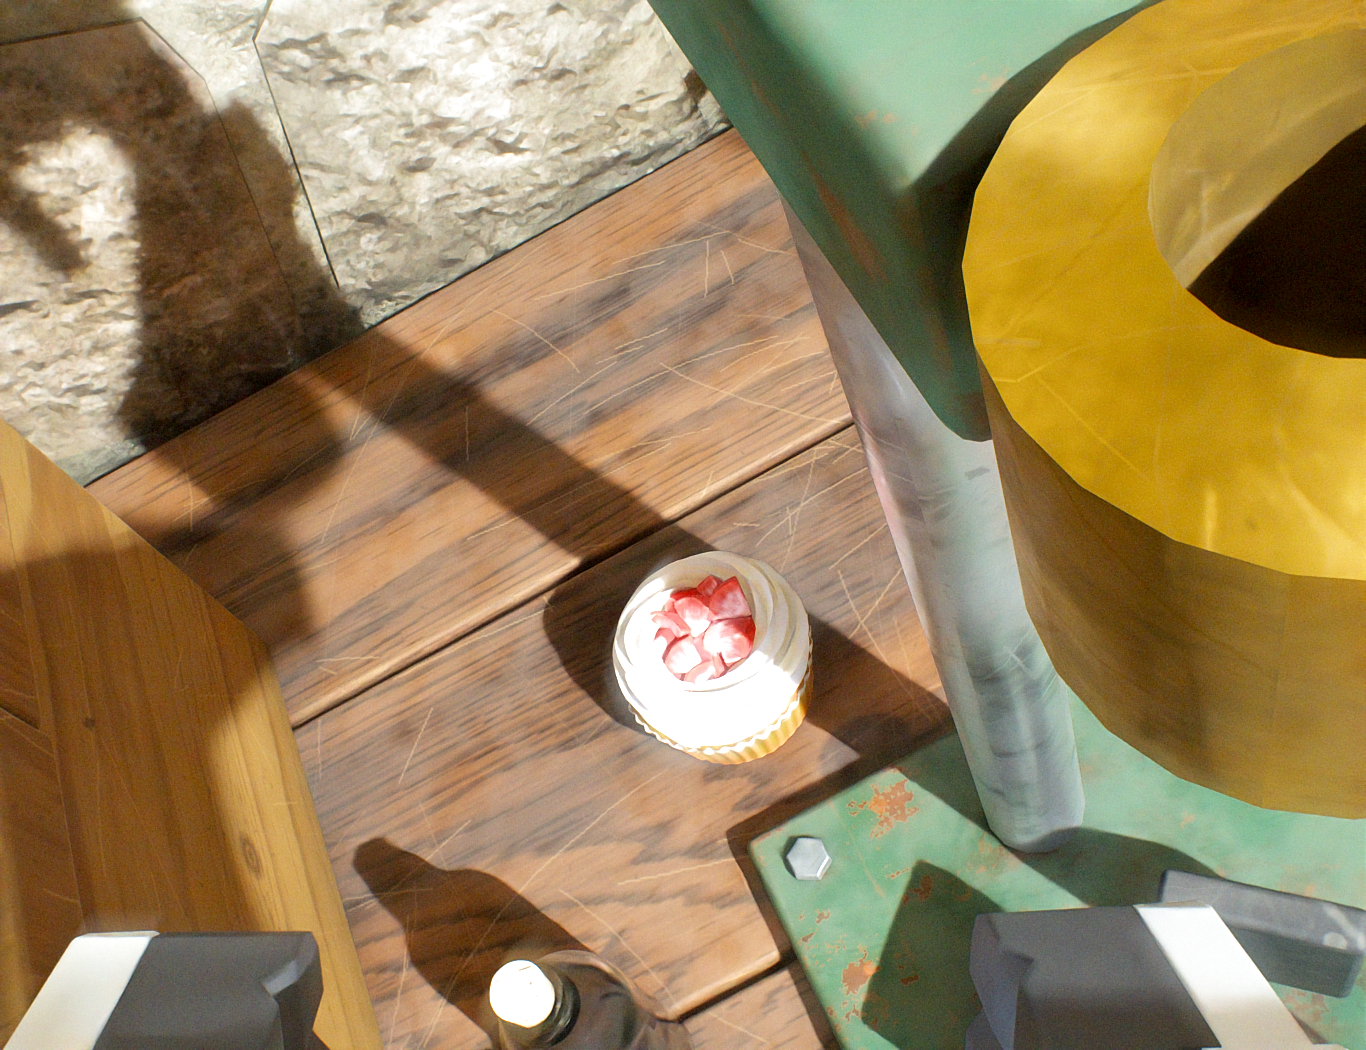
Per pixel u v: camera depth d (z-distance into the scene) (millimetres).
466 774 523
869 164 120
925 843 449
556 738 520
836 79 123
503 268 642
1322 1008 395
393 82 570
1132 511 90
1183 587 93
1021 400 96
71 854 339
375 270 636
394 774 532
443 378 620
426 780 527
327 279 634
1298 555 85
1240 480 88
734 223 615
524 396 602
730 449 559
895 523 288
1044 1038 80
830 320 235
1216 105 101
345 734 547
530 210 644
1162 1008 83
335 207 604
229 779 470
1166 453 90
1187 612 96
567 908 487
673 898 478
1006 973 90
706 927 470
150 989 85
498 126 605
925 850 448
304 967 91
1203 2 108
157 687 453
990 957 92
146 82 532
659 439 571
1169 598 95
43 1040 81
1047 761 382
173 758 438
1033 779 388
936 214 116
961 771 457
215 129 559
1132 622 103
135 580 480
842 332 233
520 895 494
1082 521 96
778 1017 449
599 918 482
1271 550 86
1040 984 85
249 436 637
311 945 93
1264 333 125
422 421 612
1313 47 100
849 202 132
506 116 603
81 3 504
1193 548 88
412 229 627
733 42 146
